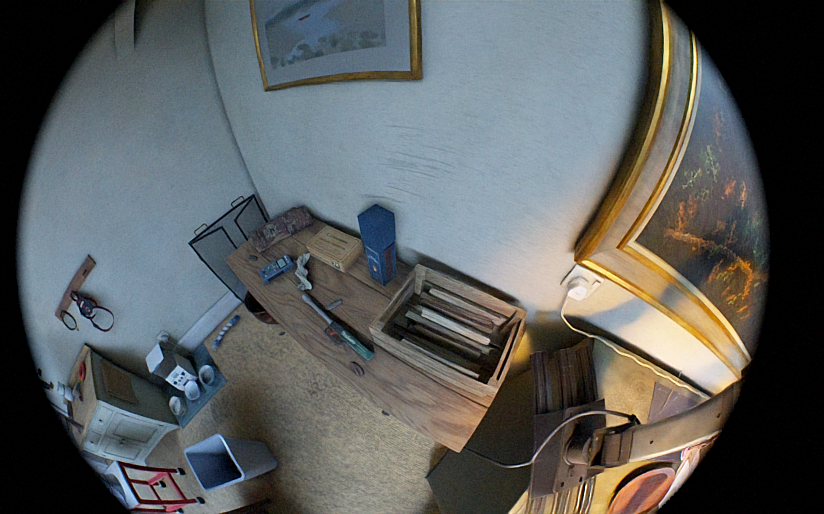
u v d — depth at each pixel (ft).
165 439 2.249
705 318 0.481
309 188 2.970
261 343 4.533
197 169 3.124
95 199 1.398
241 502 1.765
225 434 2.917
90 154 0.993
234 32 1.468
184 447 2.327
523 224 1.474
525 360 2.599
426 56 1.034
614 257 1.014
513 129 1.087
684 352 0.754
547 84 0.779
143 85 1.320
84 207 1.200
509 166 1.266
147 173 2.247
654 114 0.388
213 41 1.733
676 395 0.604
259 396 3.677
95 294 1.661
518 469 0.986
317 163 2.466
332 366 1.890
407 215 2.180
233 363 4.129
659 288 0.817
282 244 2.980
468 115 1.194
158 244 2.921
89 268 1.483
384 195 2.180
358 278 2.558
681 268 0.653
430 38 0.925
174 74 1.711
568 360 1.168
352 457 2.954
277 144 2.702
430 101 1.264
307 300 2.307
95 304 1.656
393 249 2.196
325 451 3.010
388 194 2.137
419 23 0.849
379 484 2.562
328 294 2.425
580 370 1.145
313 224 3.212
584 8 0.302
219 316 4.768
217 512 1.270
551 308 1.774
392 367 1.879
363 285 2.492
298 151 2.525
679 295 0.691
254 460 2.204
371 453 3.021
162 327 3.341
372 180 2.133
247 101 2.400
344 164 2.207
